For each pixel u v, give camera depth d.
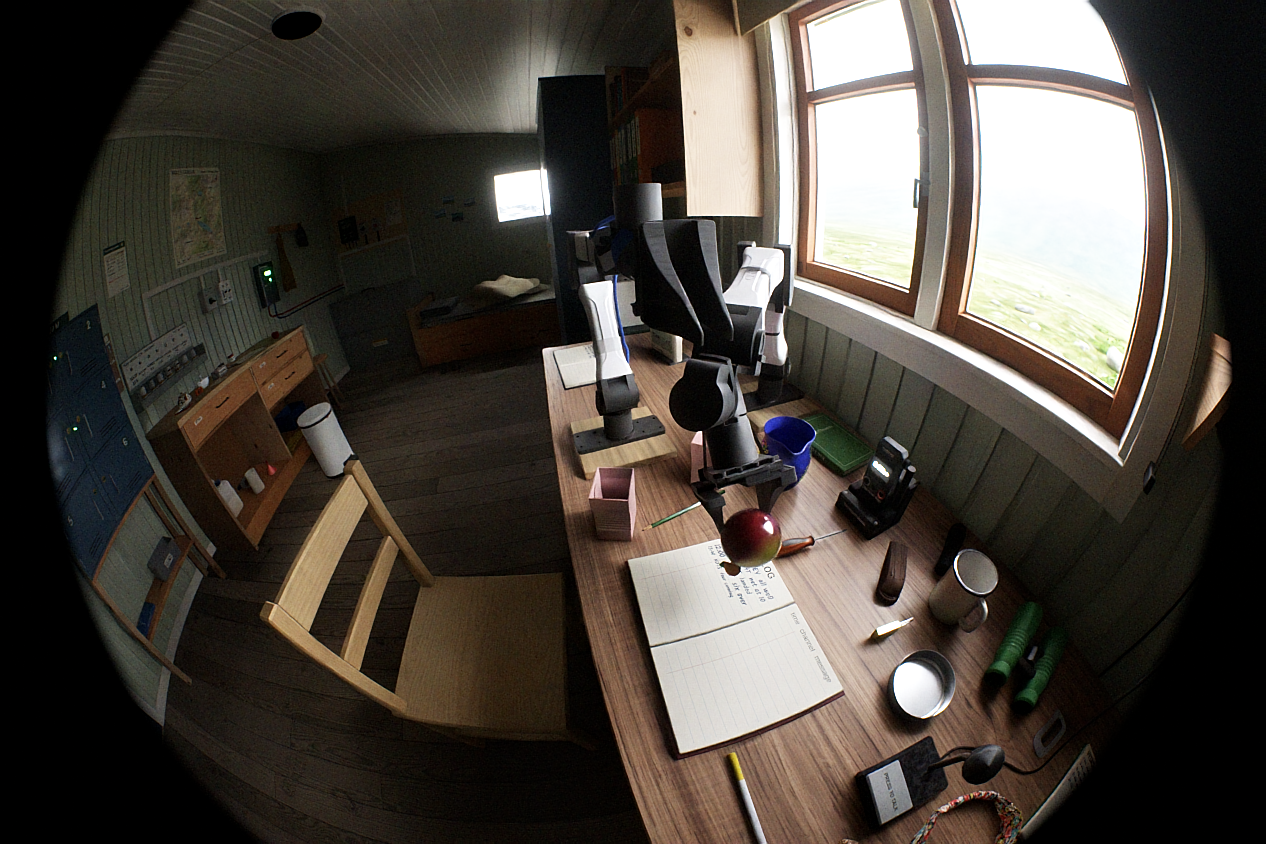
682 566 0.492
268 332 1.987
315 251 2.719
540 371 2.952
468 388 2.759
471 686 0.524
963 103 0.326
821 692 0.292
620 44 1.281
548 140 1.457
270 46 0.435
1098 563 0.170
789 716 0.275
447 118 2.426
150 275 0.589
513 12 0.922
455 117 2.431
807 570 0.469
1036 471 0.334
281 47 0.498
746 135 0.834
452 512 1.562
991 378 0.404
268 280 1.877
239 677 0.481
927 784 0.126
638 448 0.748
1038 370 0.355
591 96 1.397
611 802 0.528
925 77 0.359
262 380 1.484
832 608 0.404
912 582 0.403
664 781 0.231
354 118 1.852
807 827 0.145
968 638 0.285
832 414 0.836
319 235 2.770
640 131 1.075
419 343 3.125
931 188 0.473
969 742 0.151
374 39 0.838
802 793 0.188
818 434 0.740
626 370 0.700
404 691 0.479
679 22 0.629
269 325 2.006
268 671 0.596
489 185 3.400
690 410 0.350
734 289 0.448
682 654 0.369
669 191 1.044
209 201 1.021
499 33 1.098
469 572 1.261
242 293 1.618
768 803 0.187
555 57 1.437
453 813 0.416
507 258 3.851
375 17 0.662
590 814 0.490
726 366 0.360
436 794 0.461
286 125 1.412
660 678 0.342
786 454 0.565
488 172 3.327
